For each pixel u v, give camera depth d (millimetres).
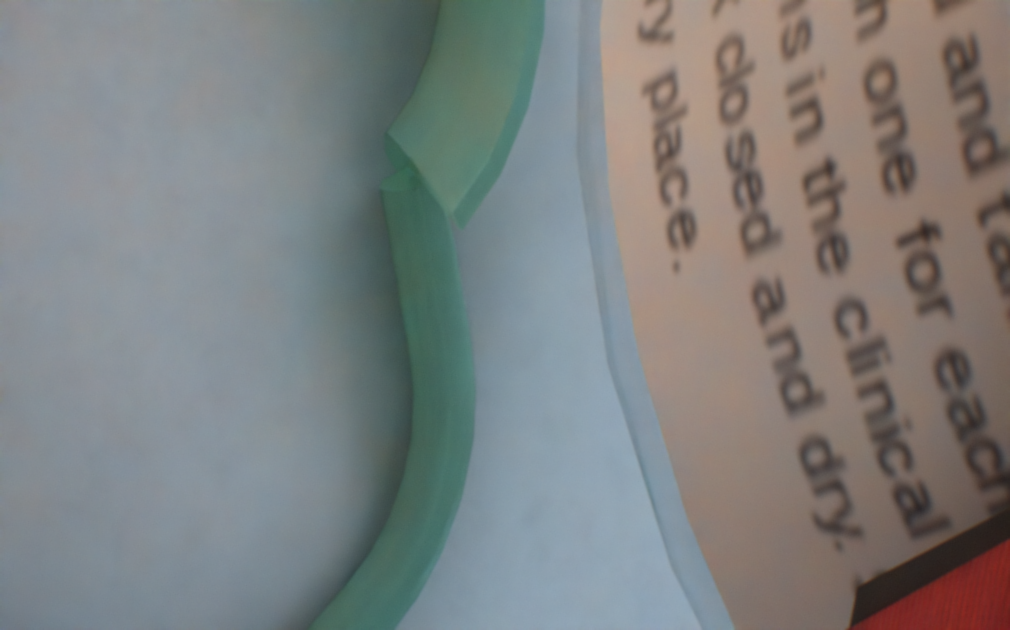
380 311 210
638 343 102
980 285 90
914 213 91
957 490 93
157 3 200
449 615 217
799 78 96
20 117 198
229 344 207
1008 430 90
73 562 206
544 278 214
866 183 93
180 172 203
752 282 97
